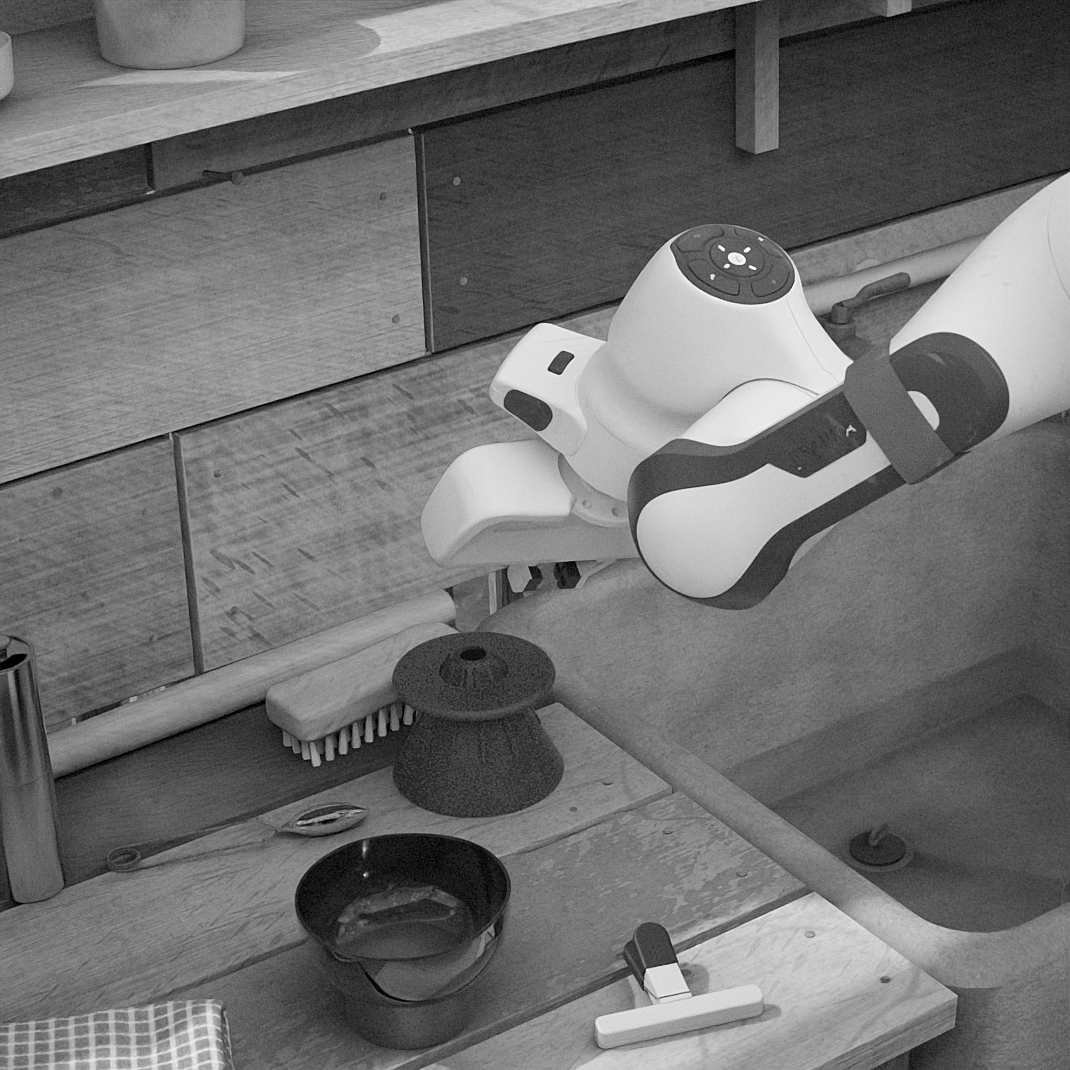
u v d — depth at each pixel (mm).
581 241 1982
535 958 1651
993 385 1302
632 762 1848
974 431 1314
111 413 1804
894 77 2100
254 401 1869
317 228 1842
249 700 1910
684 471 1414
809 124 2067
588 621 2067
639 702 2135
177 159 1757
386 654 1892
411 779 1812
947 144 2163
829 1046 1566
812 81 2052
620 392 1519
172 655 1913
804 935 1664
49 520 1808
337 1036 1587
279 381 1875
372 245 1875
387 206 1869
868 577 2235
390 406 1940
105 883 1734
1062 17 2183
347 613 1992
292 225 1829
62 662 1860
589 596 2068
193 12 1572
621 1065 1557
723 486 1400
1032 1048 1675
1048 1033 1679
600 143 1956
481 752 1788
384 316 1905
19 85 1556
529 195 1937
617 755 1856
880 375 1323
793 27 2019
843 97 2077
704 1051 1566
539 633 2042
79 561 1836
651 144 1984
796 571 2181
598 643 2083
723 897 1703
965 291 1313
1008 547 2326
